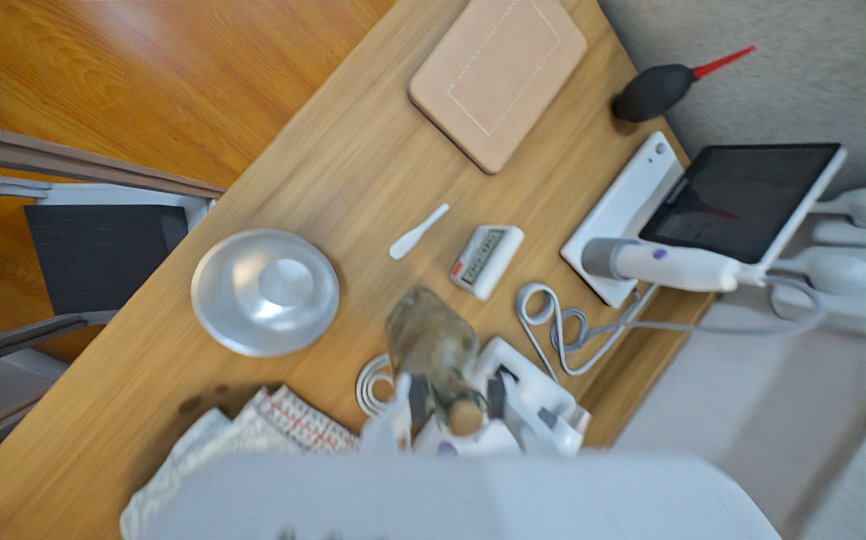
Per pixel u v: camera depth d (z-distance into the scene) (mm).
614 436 334
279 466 101
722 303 349
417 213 279
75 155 418
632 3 292
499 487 94
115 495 240
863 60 226
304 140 240
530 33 271
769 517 227
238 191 232
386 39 246
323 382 278
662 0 275
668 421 315
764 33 249
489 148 277
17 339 609
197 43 838
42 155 381
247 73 886
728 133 333
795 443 241
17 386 749
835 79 244
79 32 762
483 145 274
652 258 253
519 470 98
